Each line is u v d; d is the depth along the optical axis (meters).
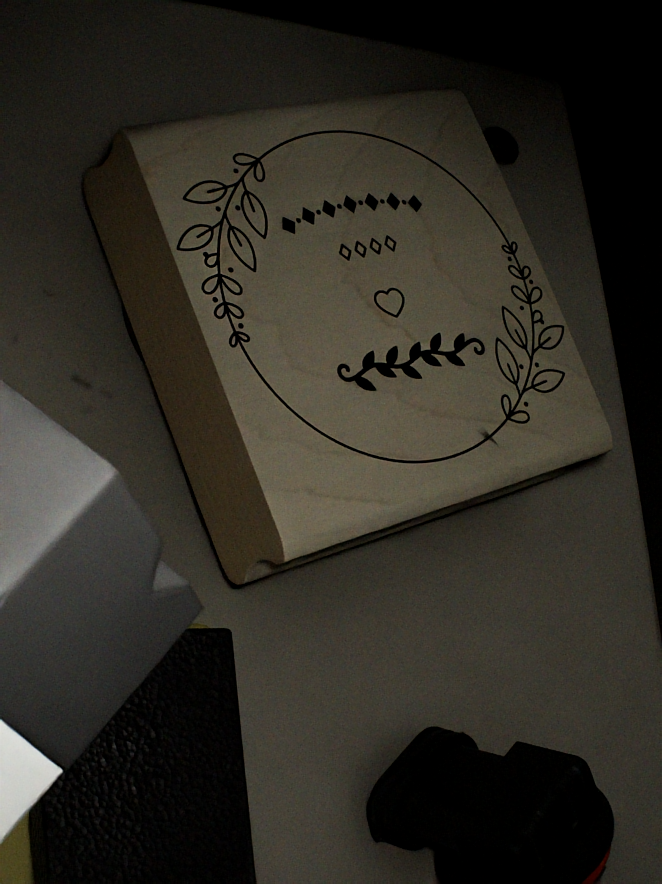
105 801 0.201
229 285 0.234
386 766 0.256
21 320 0.246
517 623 0.279
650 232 0.367
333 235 0.248
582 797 0.234
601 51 0.381
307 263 0.243
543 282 0.269
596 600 0.290
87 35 0.270
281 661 0.252
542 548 0.287
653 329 0.357
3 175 0.252
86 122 0.264
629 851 0.277
